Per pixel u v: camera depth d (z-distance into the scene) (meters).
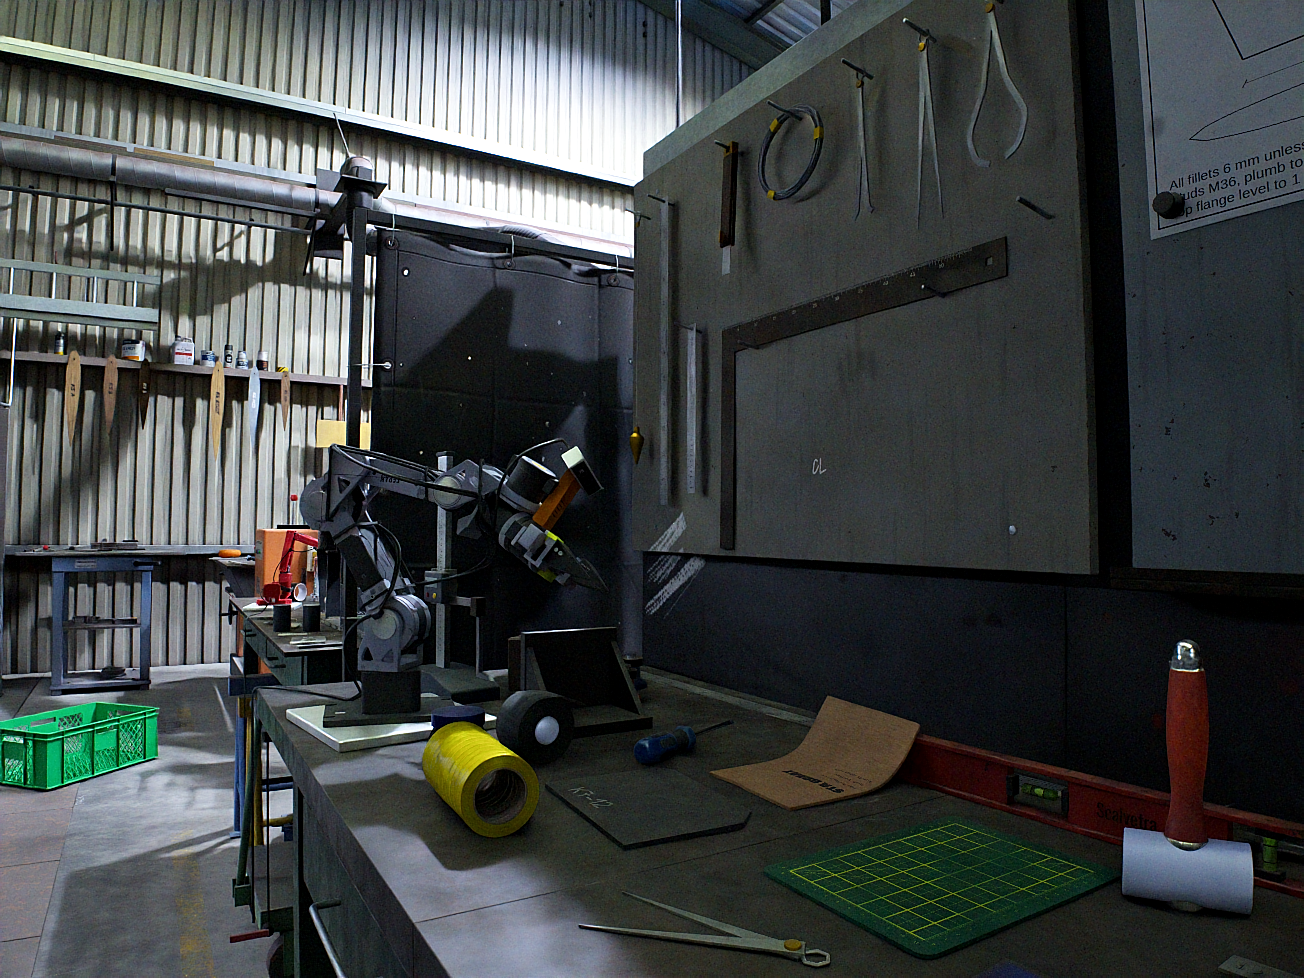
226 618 6.712
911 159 1.167
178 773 3.699
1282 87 0.775
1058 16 0.971
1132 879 0.606
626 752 1.055
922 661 1.186
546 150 8.365
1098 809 0.749
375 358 1.779
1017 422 1.015
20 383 6.050
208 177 6.258
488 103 8.051
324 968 1.350
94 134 6.343
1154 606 0.908
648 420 1.764
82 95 6.303
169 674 6.125
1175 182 0.867
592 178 8.572
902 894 0.631
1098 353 0.973
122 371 6.389
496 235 1.918
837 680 1.331
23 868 2.589
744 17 9.674
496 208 8.069
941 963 0.533
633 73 8.946
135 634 6.368
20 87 6.073
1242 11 0.805
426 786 0.907
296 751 1.047
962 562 1.079
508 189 8.149
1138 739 0.917
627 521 2.066
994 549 1.038
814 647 1.379
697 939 0.563
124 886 2.507
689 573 1.696
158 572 6.471
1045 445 0.982
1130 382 0.909
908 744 0.919
